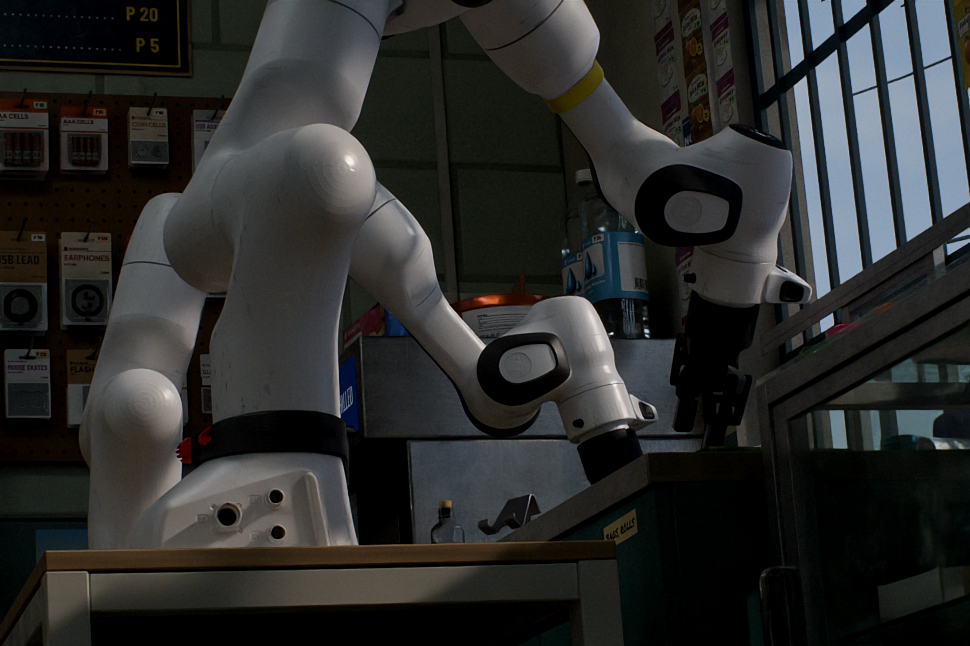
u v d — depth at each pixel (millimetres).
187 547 1971
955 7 2702
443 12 2274
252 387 2035
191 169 3957
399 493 3401
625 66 3909
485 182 4134
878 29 3244
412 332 3087
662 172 2478
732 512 2153
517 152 4166
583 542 1916
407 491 3404
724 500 2154
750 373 3506
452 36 4186
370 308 4011
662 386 3552
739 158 2500
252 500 1992
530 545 1903
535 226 4140
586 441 2978
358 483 3409
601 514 2276
